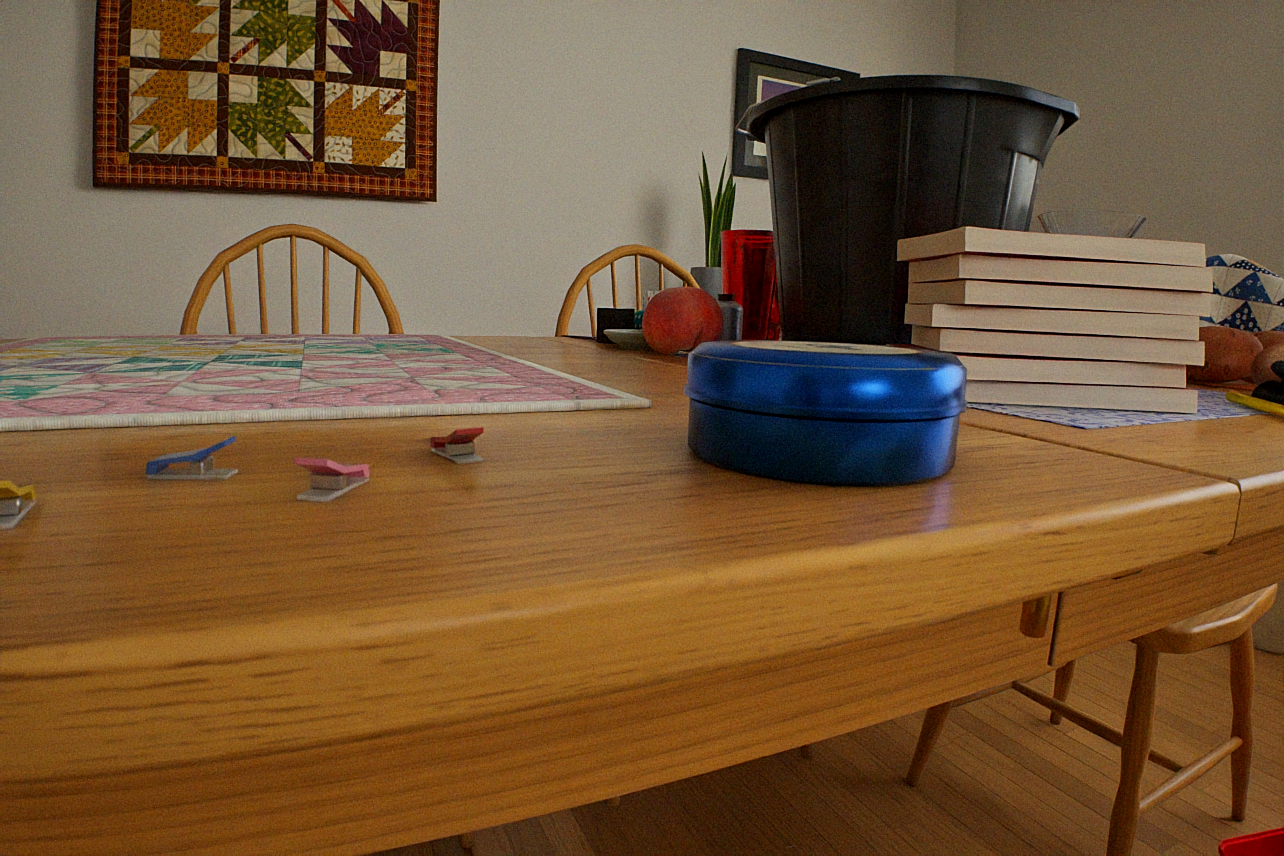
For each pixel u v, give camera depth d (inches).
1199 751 51.24
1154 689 35.52
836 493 9.53
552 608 6.04
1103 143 92.29
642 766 10.21
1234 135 76.80
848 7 104.46
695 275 91.34
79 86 67.85
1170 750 51.67
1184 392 18.45
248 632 5.14
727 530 7.83
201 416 12.89
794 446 9.89
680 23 94.10
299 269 79.92
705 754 10.65
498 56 85.28
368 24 77.24
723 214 90.55
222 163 73.48
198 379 18.04
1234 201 77.58
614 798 46.12
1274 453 13.22
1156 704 58.49
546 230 90.95
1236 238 77.73
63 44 66.46
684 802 46.99
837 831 44.30
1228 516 10.62
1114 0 88.58
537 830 43.82
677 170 97.10
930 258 20.63
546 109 88.65
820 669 11.34
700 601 6.62
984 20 108.20
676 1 93.40
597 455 11.40
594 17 89.30
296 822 8.27
